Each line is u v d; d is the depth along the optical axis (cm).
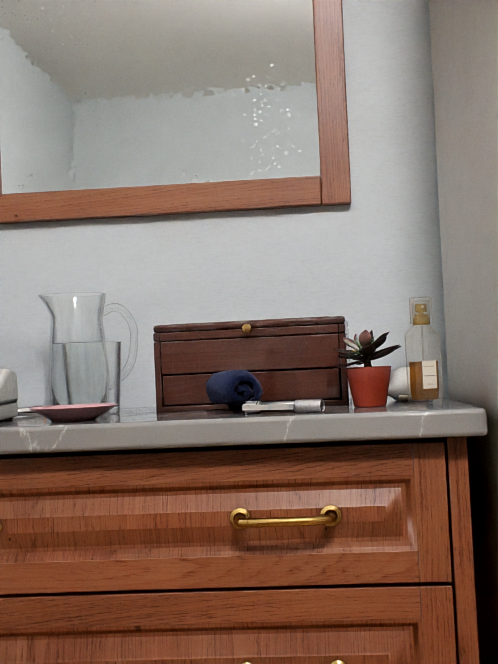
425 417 107.9
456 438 111.1
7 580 114.2
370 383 119.9
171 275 157.6
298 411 114.2
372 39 156.3
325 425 108.8
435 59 149.2
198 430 109.8
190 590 113.6
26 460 114.5
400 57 155.9
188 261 157.5
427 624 110.4
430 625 110.4
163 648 113.0
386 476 111.3
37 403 158.7
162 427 110.2
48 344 158.8
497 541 114.5
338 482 112.0
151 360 157.4
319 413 111.2
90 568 113.5
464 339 132.6
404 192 155.2
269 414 114.0
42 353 158.8
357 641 111.4
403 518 111.7
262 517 112.3
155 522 113.2
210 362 131.3
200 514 112.8
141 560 113.1
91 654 113.5
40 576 114.0
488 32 105.2
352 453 111.6
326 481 111.9
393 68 155.9
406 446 111.2
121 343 157.9
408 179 155.2
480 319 118.7
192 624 112.5
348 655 111.1
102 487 113.8
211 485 112.9
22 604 114.0
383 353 119.7
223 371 123.4
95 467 113.9
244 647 112.3
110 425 110.7
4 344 159.4
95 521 113.8
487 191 109.9
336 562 111.4
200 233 157.5
